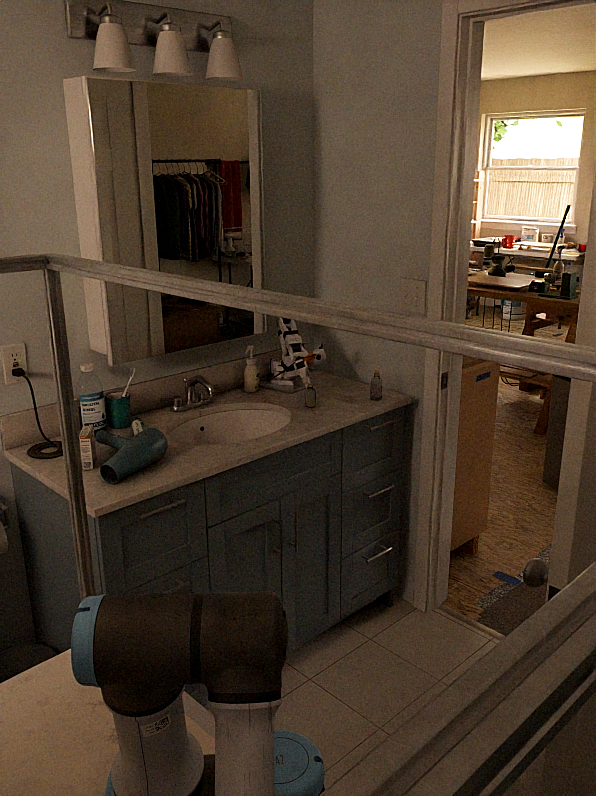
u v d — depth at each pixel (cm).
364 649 256.1
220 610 60.4
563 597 22.1
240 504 208.6
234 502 206.8
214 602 61.2
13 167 194.3
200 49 222.8
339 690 236.5
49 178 201.7
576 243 733.9
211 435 244.8
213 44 218.3
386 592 279.3
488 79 778.5
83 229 208.1
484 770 16.4
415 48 226.1
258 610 60.4
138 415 235.8
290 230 267.7
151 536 189.8
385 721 223.3
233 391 259.4
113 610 60.4
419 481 263.5
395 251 249.6
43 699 113.1
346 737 217.3
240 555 214.3
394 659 250.9
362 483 246.6
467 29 215.7
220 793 58.0
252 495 211.2
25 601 226.2
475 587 292.5
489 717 17.4
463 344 57.1
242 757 58.0
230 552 211.2
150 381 237.5
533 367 52.7
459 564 309.1
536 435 451.3
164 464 197.7
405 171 239.2
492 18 210.2
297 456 220.8
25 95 192.3
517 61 633.6
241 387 263.8
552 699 18.5
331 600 249.1
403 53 229.6
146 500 185.1
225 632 59.3
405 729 17.1
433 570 272.8
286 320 259.0
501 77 760.1
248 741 58.3
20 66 189.8
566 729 138.7
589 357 49.5
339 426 228.8
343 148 256.1
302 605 240.0
